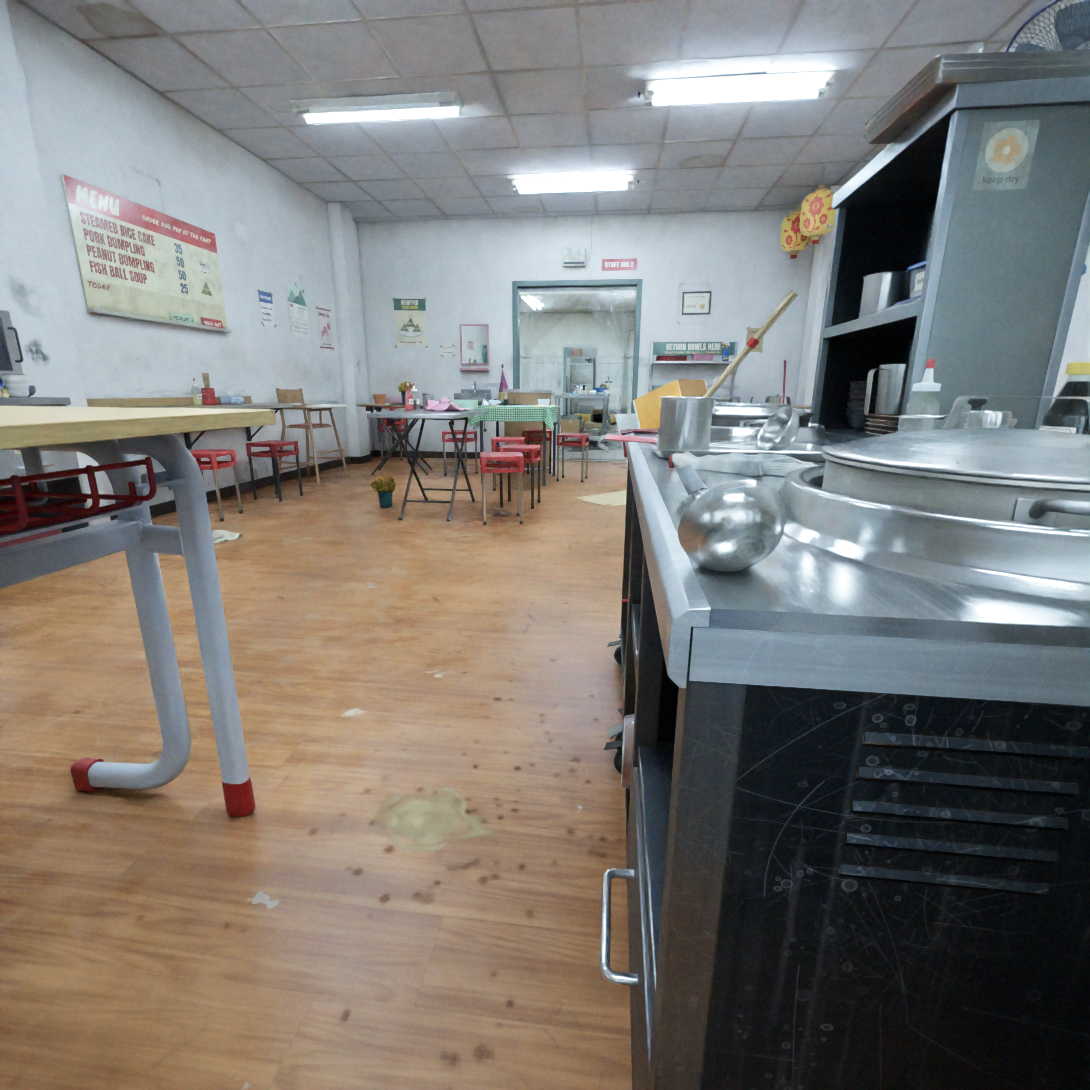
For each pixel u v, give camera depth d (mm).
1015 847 340
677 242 6608
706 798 352
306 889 1043
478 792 1297
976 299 1291
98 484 3427
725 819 354
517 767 1383
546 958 919
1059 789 324
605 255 6736
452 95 3919
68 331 3204
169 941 943
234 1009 841
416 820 1210
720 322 6776
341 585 2655
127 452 1035
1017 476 367
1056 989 362
